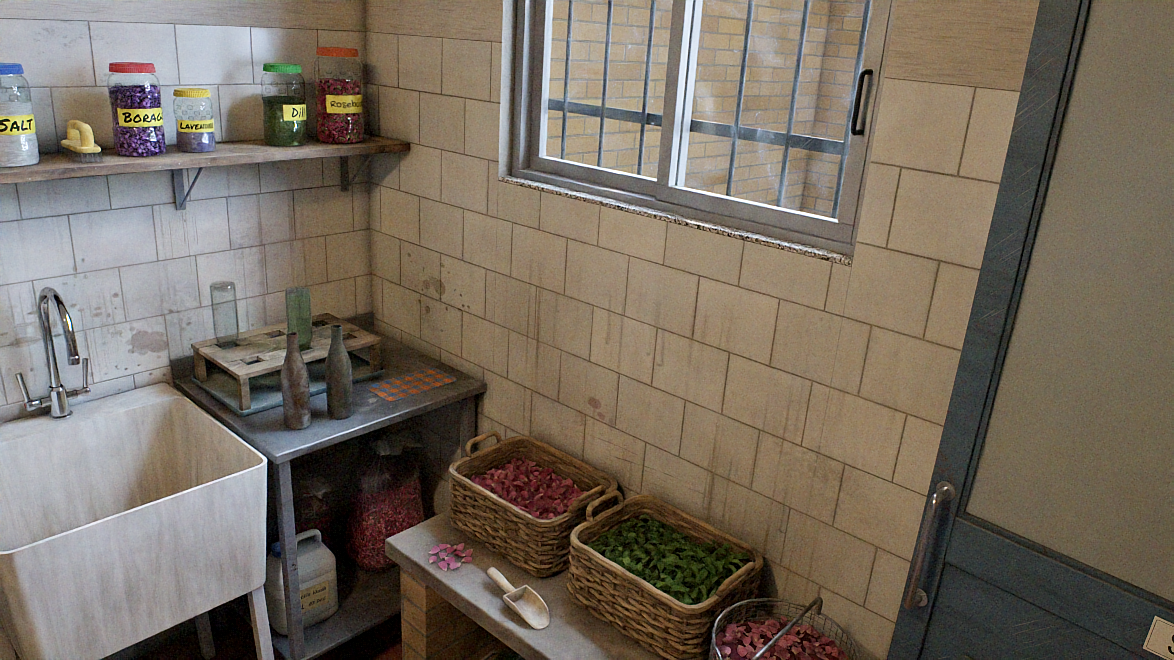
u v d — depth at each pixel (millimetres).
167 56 2026
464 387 2345
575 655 1700
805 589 1791
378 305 2685
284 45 2244
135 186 2056
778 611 1854
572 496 2082
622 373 2020
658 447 1995
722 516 1905
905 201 1464
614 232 1939
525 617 1770
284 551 2051
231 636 2533
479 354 2382
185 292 2229
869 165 1494
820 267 1604
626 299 1959
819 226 1642
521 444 2259
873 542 1654
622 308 1974
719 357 1813
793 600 1820
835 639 1606
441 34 2195
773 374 1729
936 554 1417
